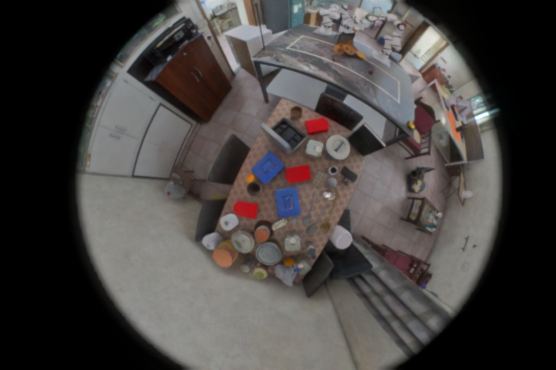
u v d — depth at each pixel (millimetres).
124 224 373
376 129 1528
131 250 302
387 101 869
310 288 829
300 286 993
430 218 1258
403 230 1702
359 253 1009
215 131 1774
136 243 378
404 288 450
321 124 951
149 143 956
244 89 1800
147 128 832
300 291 916
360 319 526
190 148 1768
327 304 806
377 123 1531
